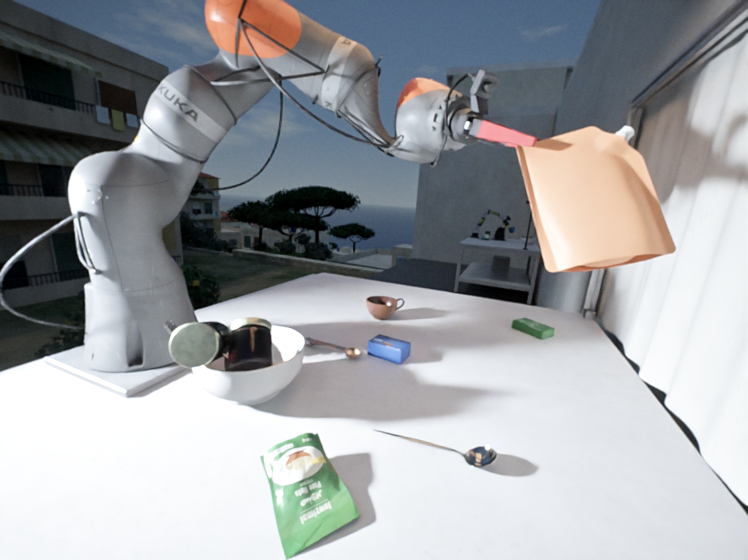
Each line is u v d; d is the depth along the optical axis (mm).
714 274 617
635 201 370
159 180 649
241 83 518
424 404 649
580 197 389
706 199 683
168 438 513
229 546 362
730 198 632
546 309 1358
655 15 1350
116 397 602
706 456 544
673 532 413
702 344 625
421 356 855
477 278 4308
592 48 2853
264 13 550
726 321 576
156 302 681
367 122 652
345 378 724
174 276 711
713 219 668
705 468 527
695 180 750
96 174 573
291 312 1113
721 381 563
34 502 394
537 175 429
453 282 5014
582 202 386
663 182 929
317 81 616
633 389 761
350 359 812
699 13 964
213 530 378
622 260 364
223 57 658
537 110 5572
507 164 5923
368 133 653
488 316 1216
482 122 479
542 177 424
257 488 436
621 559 376
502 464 508
